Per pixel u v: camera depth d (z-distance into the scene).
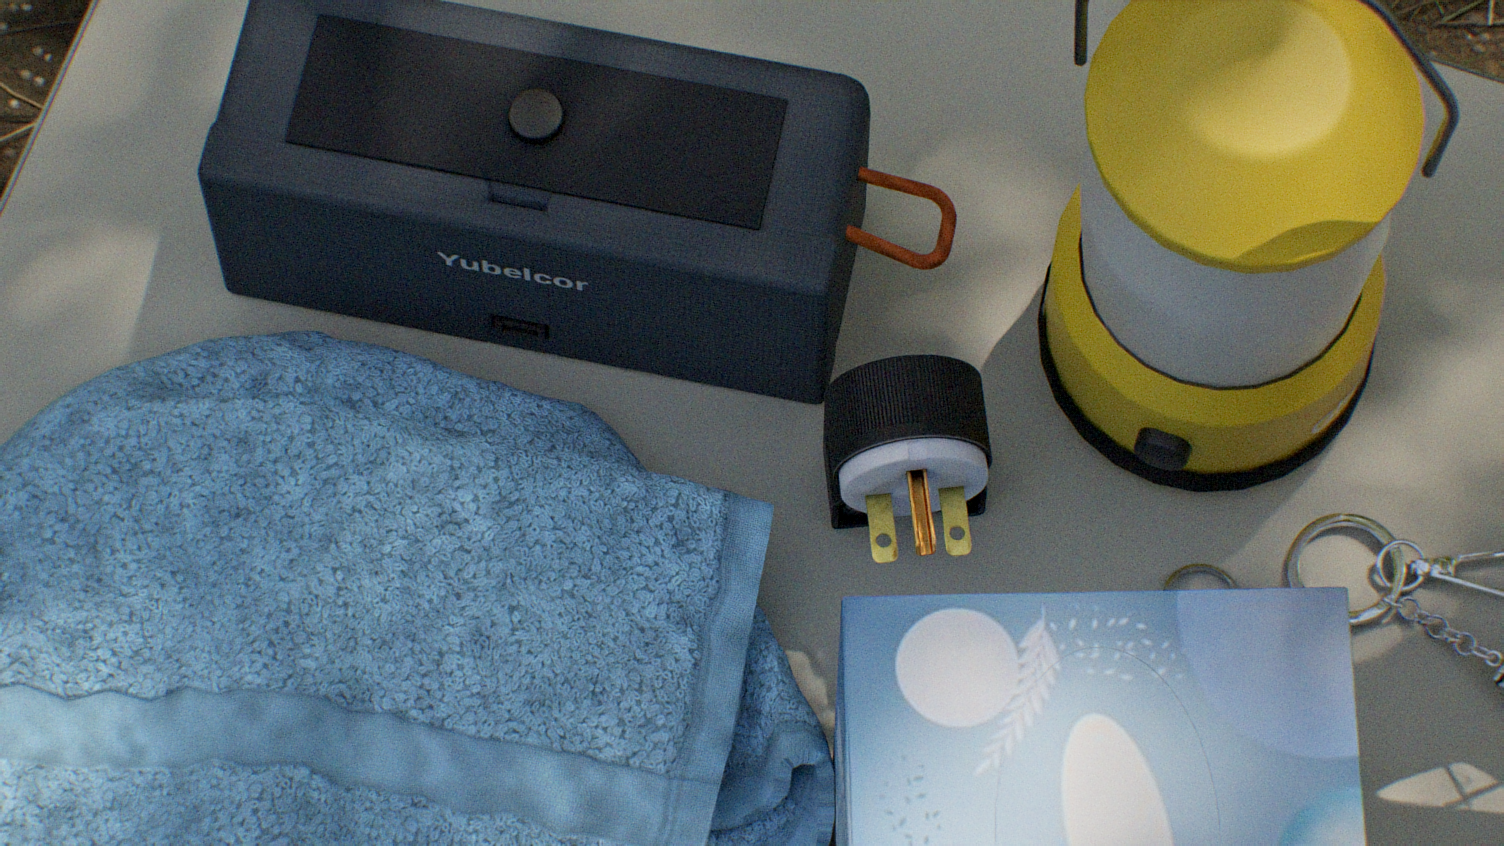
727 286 1.095
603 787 1.087
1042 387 1.154
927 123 1.183
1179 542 1.137
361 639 1.096
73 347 1.158
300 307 1.162
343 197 1.097
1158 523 1.139
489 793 1.089
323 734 1.088
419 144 1.101
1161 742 0.999
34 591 1.107
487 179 1.098
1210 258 1.022
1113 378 1.103
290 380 1.127
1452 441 1.148
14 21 1.989
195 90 1.187
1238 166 1.014
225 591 1.102
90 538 1.106
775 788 1.093
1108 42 1.040
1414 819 1.109
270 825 1.075
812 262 1.090
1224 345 1.067
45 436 1.117
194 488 1.103
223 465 1.099
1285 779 0.996
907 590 1.132
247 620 1.095
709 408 1.151
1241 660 1.007
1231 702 1.003
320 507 1.095
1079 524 1.139
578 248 1.093
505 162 1.099
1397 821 1.108
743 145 1.101
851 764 0.997
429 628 1.095
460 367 1.156
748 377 1.142
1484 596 1.132
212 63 1.190
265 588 1.096
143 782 1.099
